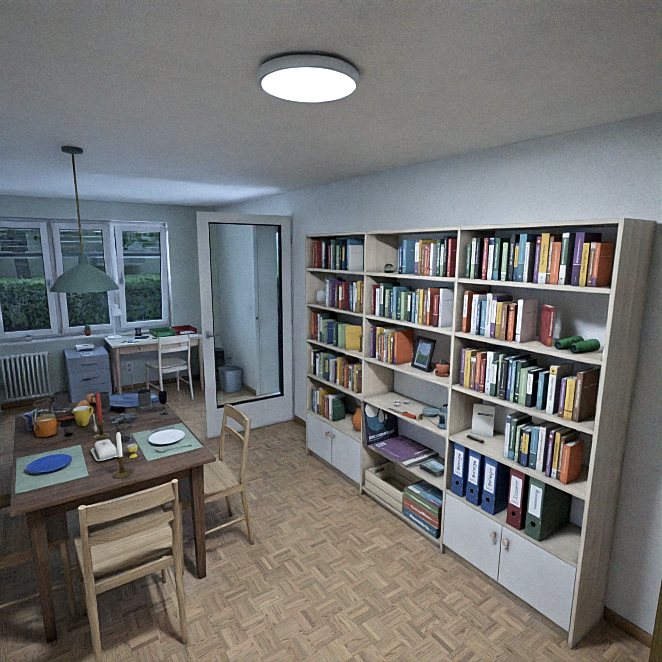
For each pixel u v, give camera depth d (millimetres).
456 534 2586
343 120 1986
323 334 3634
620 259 1736
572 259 1969
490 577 2437
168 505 3205
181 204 5740
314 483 3517
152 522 1909
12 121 2027
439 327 2590
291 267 4533
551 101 1721
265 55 1326
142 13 1093
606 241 2038
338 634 2136
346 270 3271
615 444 1988
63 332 5384
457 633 2145
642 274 1874
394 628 2172
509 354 2291
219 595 2374
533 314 2188
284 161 2914
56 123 2056
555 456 2070
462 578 2505
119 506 1801
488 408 2535
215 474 2742
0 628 2161
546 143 2246
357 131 2169
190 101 1741
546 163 2256
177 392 5736
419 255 2658
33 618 2220
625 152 1960
